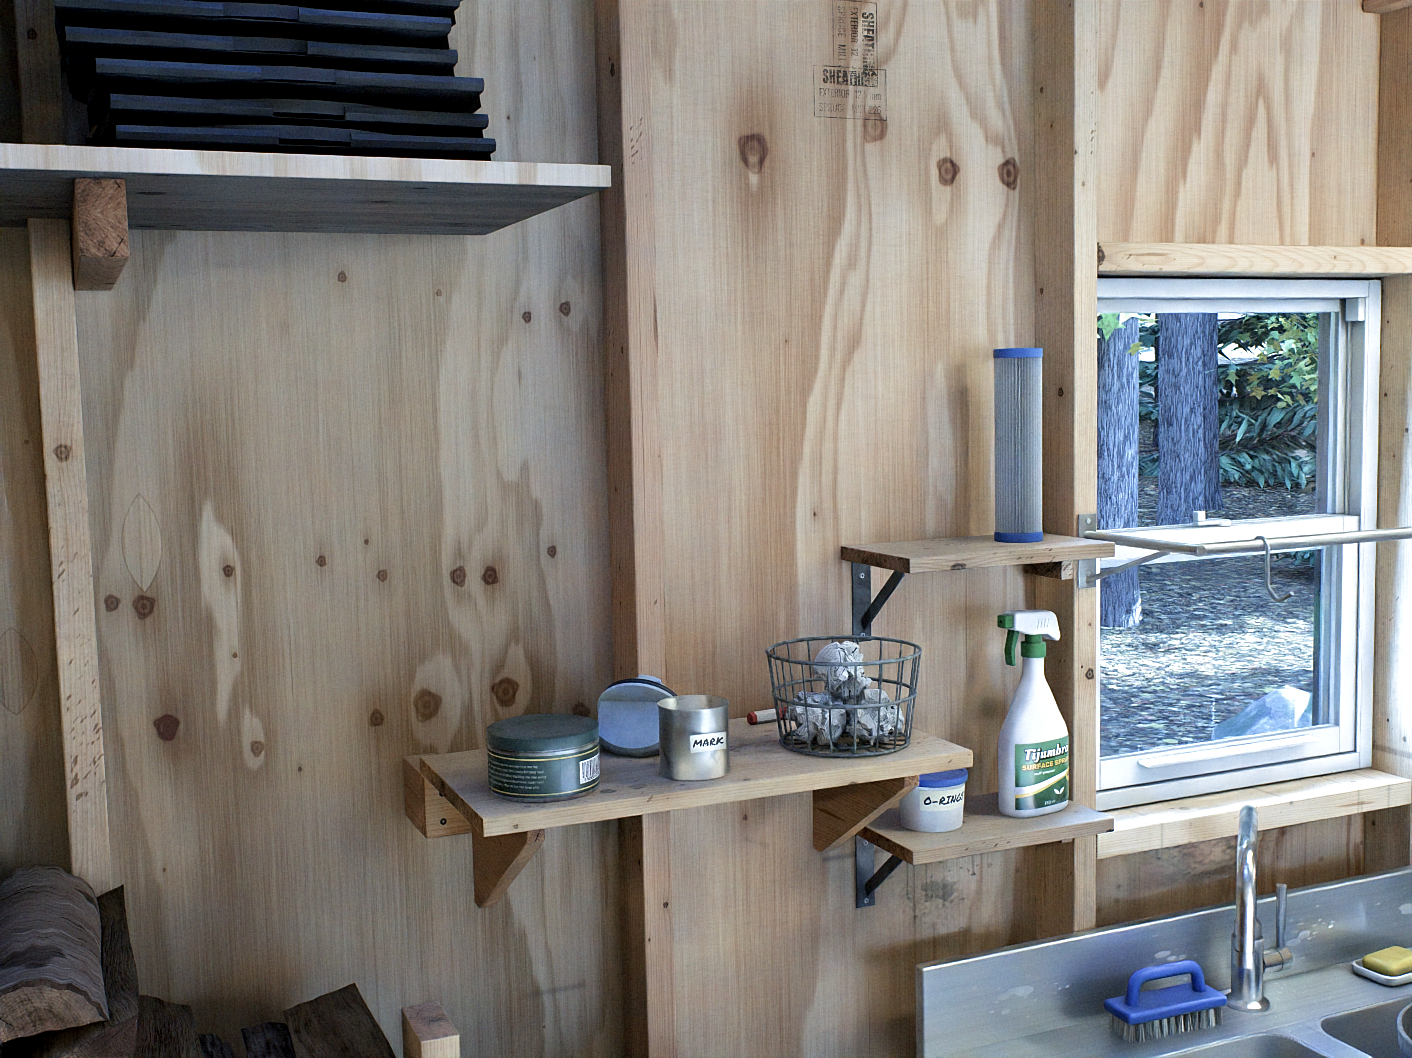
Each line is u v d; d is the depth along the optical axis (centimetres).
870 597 196.9
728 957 193.4
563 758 146.0
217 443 163.5
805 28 187.1
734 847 192.4
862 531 196.1
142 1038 143.0
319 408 167.5
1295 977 215.8
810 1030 199.1
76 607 151.0
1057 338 199.5
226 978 168.5
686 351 184.3
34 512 156.9
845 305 192.5
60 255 147.8
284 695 168.5
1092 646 201.4
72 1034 122.6
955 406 200.2
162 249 159.7
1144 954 206.0
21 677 157.6
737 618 190.0
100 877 154.0
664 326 182.9
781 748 165.5
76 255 131.9
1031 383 191.1
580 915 184.8
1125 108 207.1
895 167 193.7
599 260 179.0
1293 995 209.7
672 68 180.7
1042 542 192.6
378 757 173.3
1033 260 203.2
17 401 155.4
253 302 163.8
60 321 148.3
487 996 180.9
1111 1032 199.3
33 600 157.5
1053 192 198.4
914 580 199.8
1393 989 210.9
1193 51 210.9
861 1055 202.6
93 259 122.0
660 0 179.4
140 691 162.4
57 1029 120.1
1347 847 234.9
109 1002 125.9
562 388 178.4
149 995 165.4
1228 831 213.3
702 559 187.4
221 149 125.9
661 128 180.7
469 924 179.2
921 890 204.2
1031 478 192.3
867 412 195.0
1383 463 228.3
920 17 193.4
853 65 190.2
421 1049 141.7
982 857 207.8
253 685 167.1
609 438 179.9
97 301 157.6
